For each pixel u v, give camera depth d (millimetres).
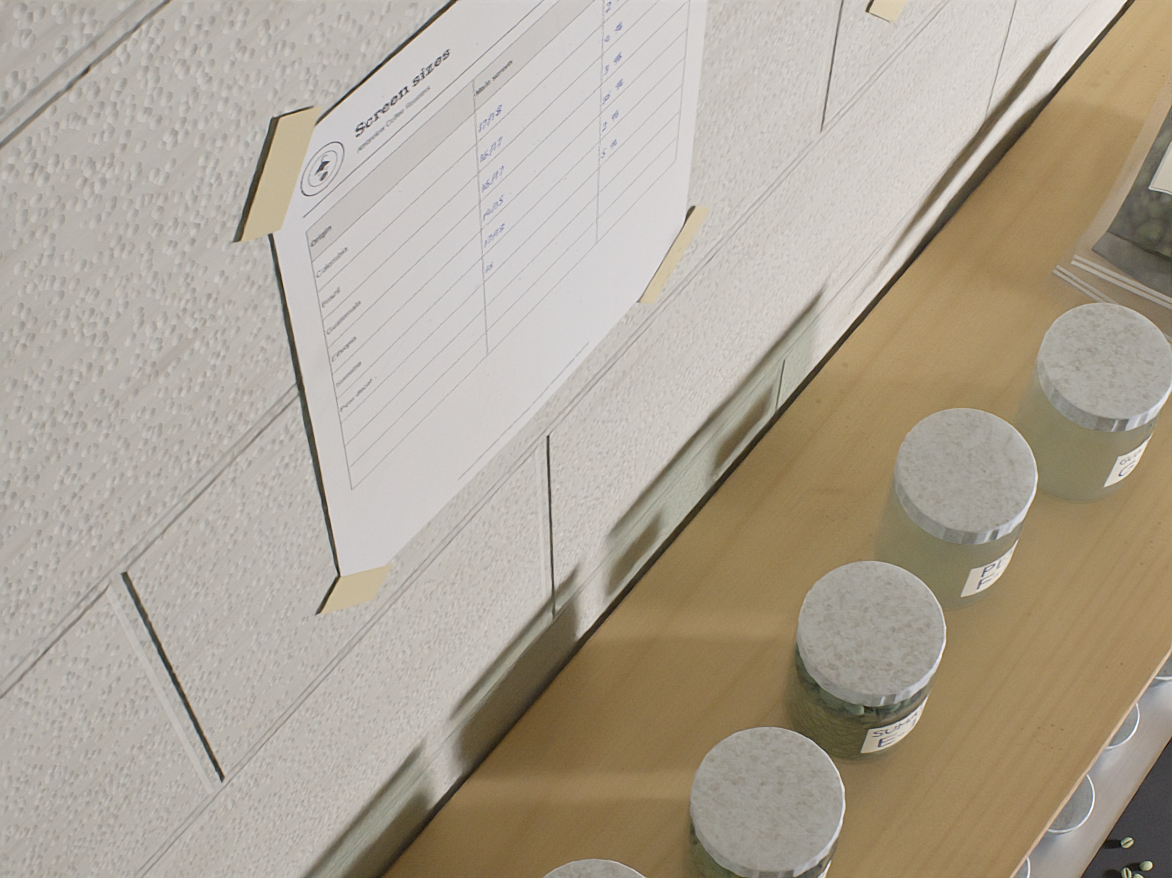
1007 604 1132
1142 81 1314
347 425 699
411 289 678
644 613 1128
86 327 530
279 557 721
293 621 765
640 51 721
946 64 1068
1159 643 1121
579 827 1067
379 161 609
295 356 641
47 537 576
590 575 1066
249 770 817
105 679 659
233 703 762
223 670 737
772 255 1006
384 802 996
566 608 1064
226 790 808
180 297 562
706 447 1110
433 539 840
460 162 654
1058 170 1278
